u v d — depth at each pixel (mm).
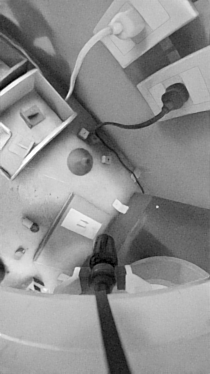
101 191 394
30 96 257
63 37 178
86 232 378
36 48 228
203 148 222
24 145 269
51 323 54
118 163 409
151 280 169
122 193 433
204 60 89
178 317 51
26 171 287
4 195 269
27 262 313
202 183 299
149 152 347
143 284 91
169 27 80
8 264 288
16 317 54
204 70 97
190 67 104
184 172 316
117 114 301
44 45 212
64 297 74
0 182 261
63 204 343
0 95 173
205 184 293
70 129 322
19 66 176
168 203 321
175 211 293
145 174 458
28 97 255
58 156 319
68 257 361
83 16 128
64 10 126
